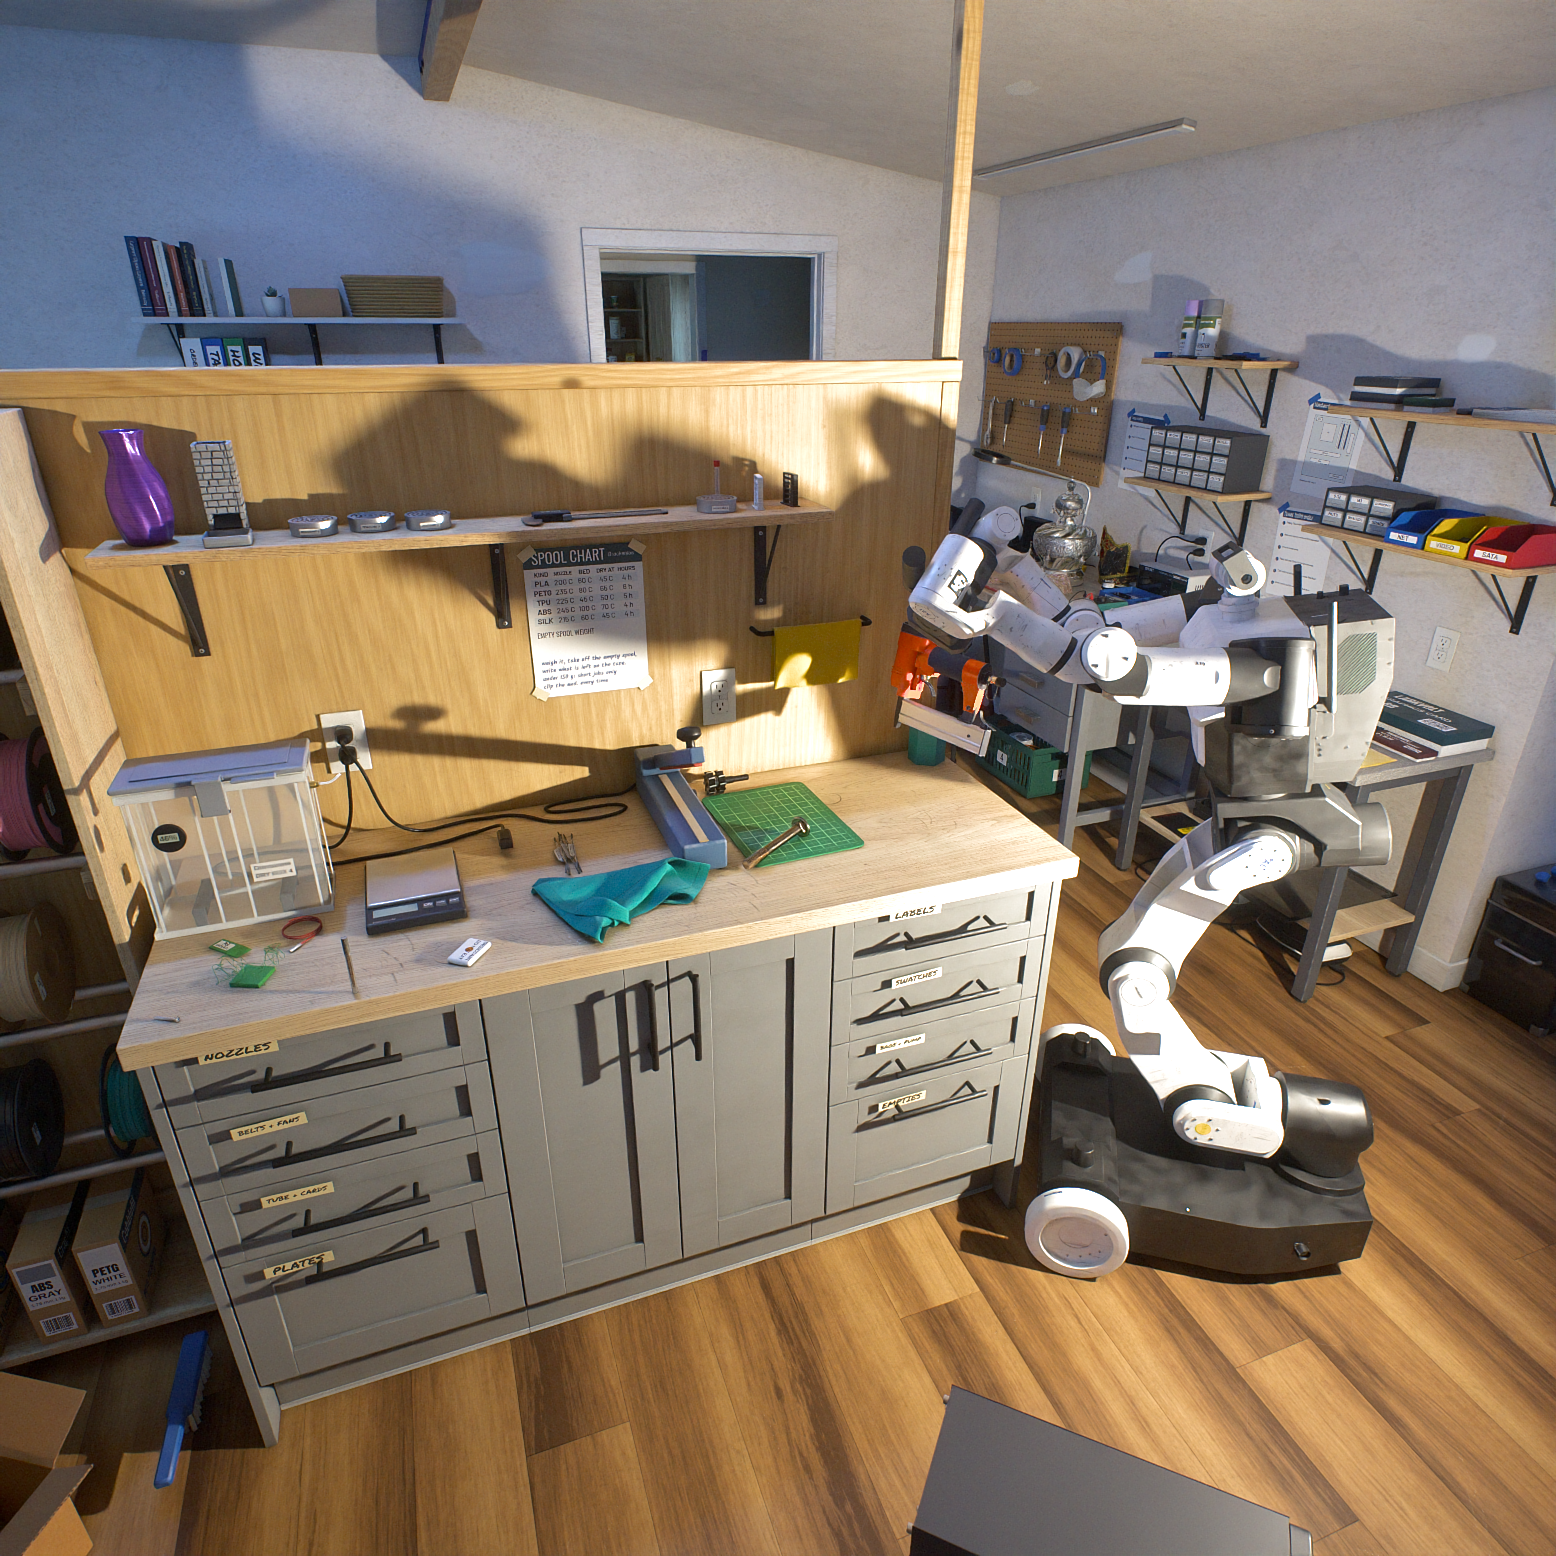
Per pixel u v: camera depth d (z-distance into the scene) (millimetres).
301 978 1436
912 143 3652
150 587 1579
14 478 1363
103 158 3258
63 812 1543
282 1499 1635
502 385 1634
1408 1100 2480
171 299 3293
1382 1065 2597
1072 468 4092
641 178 3816
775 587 1948
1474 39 2121
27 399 1431
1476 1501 1635
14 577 1311
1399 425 2762
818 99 3273
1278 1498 1639
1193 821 3384
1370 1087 2522
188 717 1674
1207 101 2745
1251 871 1776
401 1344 1808
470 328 3818
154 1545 1573
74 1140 1804
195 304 3325
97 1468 1679
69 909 1731
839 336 4316
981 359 4581
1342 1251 1972
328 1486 1654
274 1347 1629
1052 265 4059
